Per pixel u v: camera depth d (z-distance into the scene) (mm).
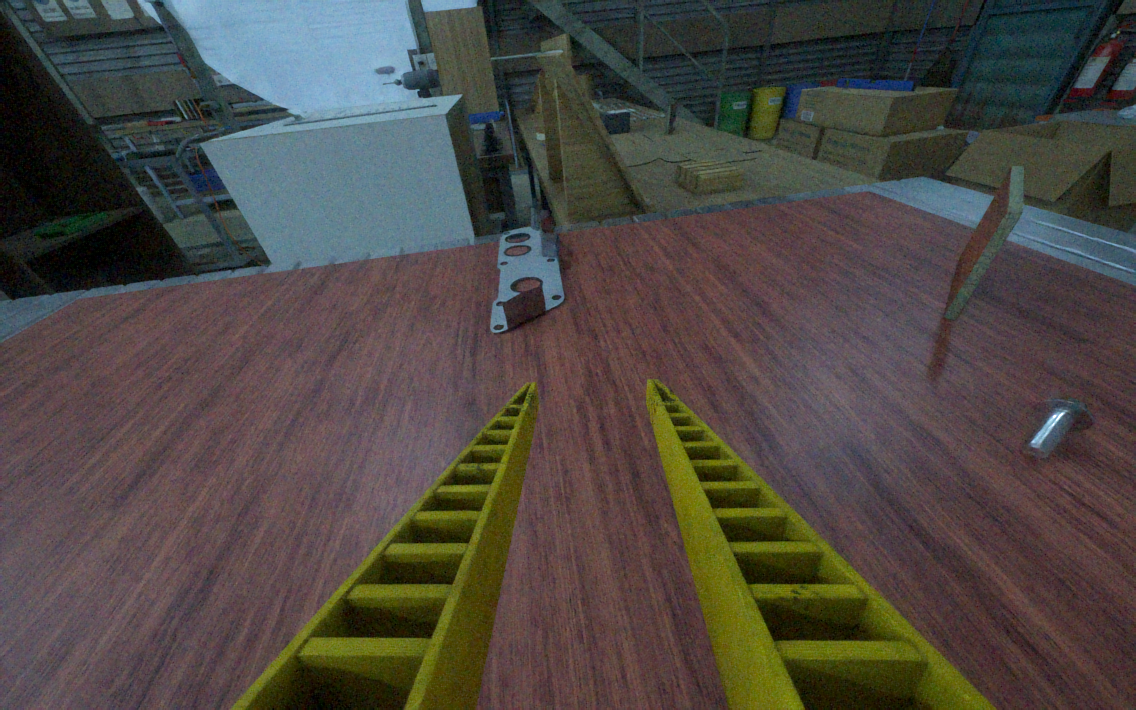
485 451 106
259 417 337
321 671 56
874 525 221
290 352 414
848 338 354
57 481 299
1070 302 369
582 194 839
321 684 57
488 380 350
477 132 1930
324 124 796
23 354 458
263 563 234
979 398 287
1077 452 246
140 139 3767
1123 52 3096
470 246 609
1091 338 328
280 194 783
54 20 3671
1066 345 323
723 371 333
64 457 318
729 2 4481
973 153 1789
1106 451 245
